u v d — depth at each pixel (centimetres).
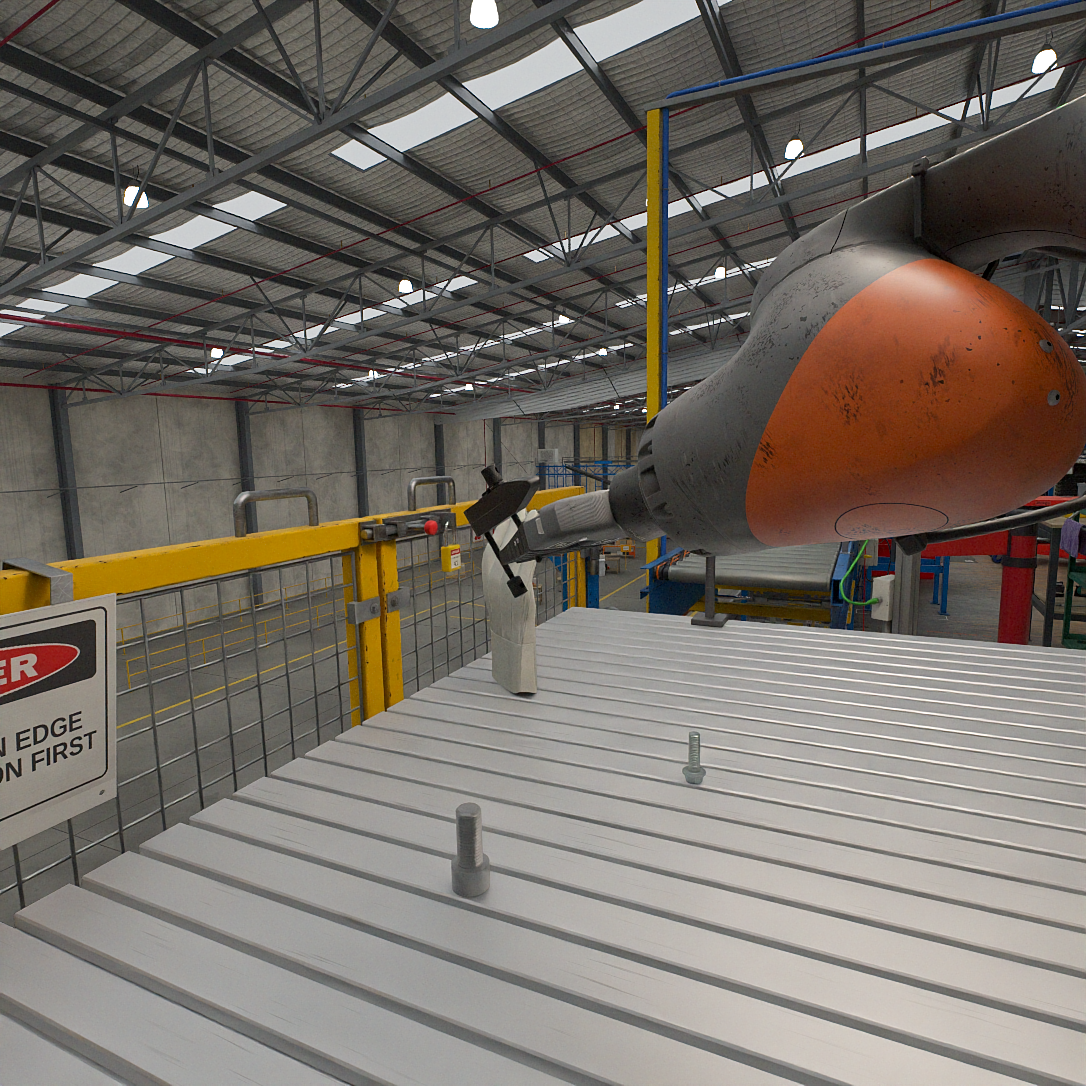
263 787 71.6
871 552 320.0
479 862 54.0
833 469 31.4
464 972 45.7
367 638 109.4
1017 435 27.6
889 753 76.6
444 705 93.6
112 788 73.4
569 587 185.5
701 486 37.0
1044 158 28.1
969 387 27.5
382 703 113.5
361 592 108.1
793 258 35.6
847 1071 38.0
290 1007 43.1
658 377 226.8
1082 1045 39.3
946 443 28.2
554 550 50.4
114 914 52.2
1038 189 29.0
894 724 85.0
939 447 28.4
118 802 74.5
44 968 46.8
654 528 43.7
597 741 81.2
